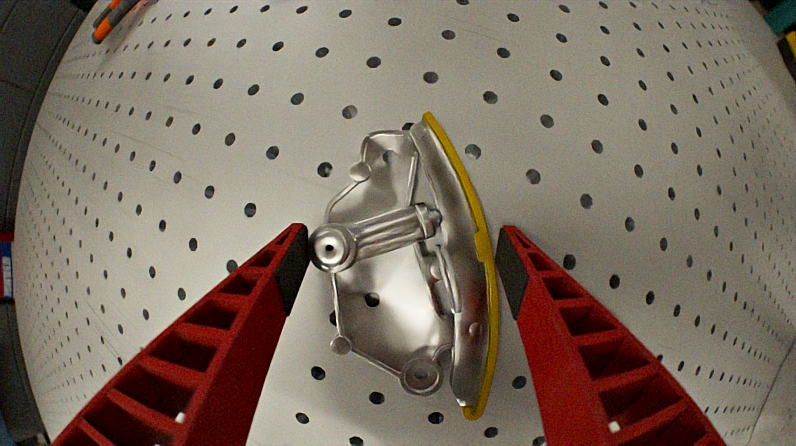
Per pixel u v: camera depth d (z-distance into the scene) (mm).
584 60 111
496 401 108
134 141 136
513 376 108
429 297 107
